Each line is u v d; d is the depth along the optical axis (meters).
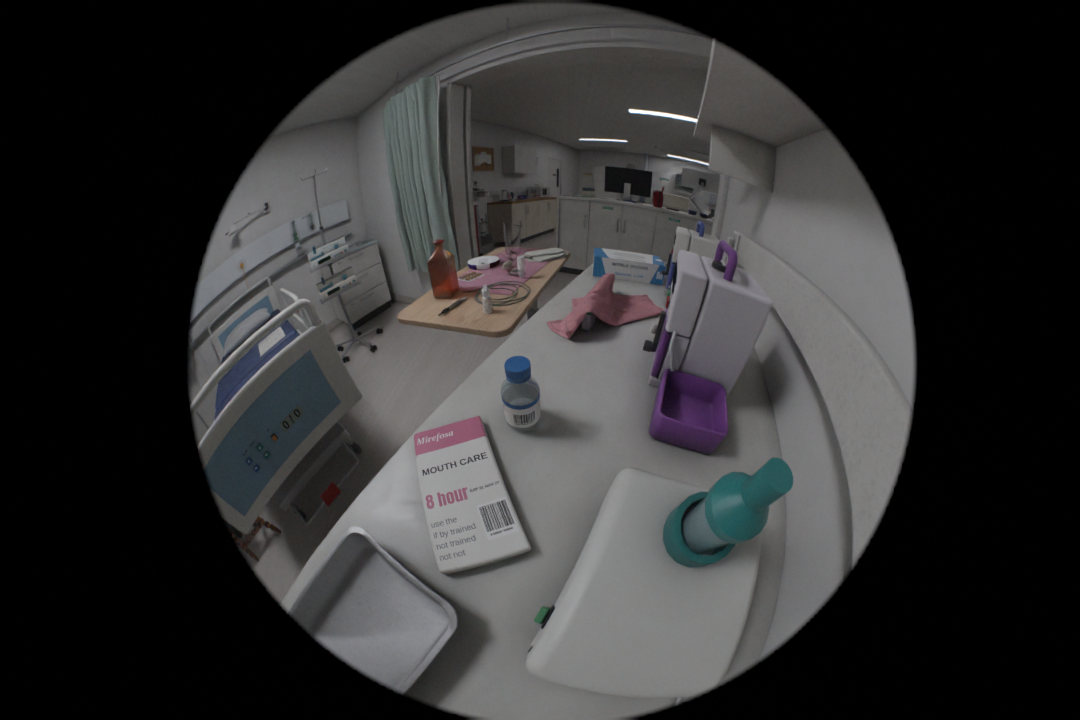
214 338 0.700
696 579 0.117
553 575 0.193
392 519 0.221
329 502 0.761
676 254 0.611
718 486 0.117
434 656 0.089
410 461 0.287
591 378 0.418
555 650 0.086
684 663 0.061
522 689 0.083
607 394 0.390
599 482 0.278
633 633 0.092
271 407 0.471
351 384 0.817
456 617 0.128
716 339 0.305
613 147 5.426
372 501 0.233
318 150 1.112
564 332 0.509
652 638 0.086
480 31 0.495
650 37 0.397
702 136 0.487
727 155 0.400
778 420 0.323
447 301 0.746
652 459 0.299
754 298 0.247
